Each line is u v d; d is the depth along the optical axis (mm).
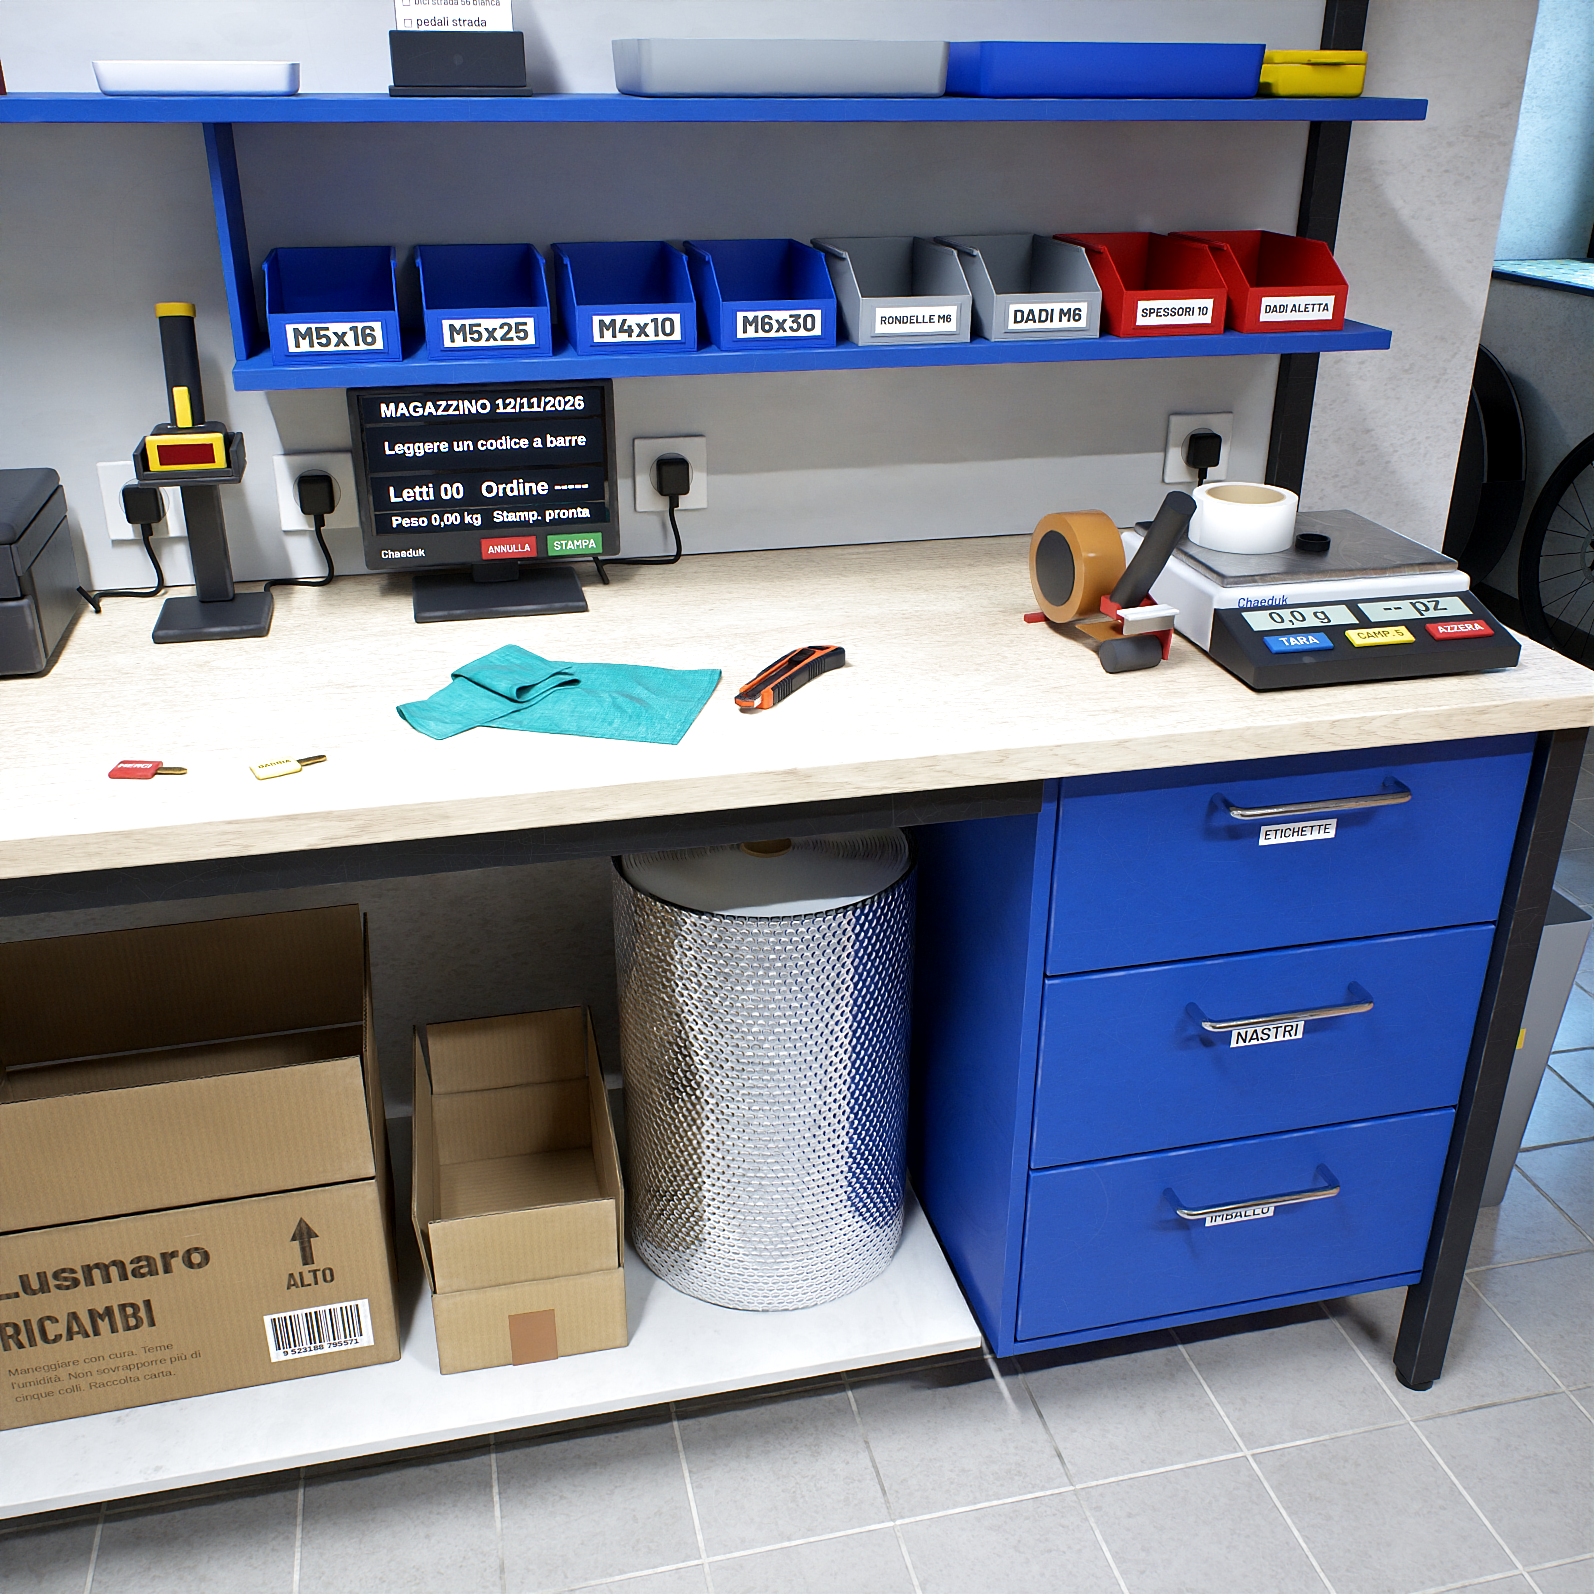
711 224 1733
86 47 1531
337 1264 1628
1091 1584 1650
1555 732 1534
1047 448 1931
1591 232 4654
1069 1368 1922
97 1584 1643
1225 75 1582
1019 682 1504
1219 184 1846
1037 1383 1900
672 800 1309
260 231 1632
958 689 1486
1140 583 1492
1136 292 1655
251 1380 1660
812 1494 1751
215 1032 1812
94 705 1436
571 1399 1653
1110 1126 1629
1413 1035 1676
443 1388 1666
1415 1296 1857
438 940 2051
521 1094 1976
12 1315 1556
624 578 1797
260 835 1239
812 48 1481
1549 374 4233
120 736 1371
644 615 1678
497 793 1272
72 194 1579
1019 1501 1744
